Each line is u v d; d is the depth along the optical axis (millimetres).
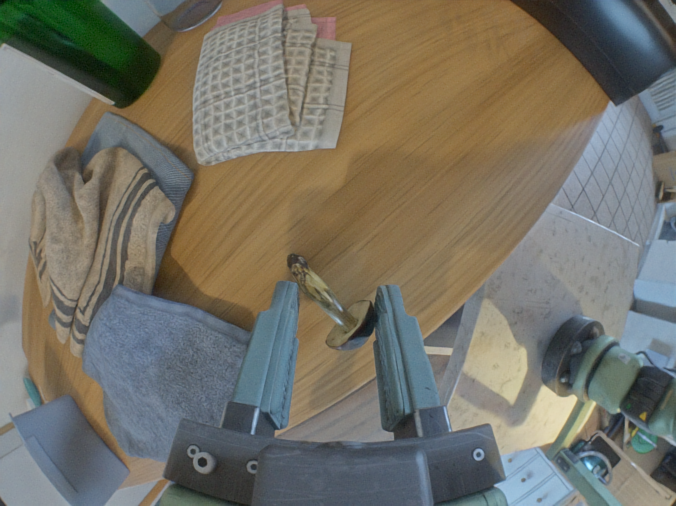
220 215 146
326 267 143
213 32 120
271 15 111
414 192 138
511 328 309
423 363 79
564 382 261
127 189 133
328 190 141
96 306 129
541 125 128
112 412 159
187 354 130
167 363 126
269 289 146
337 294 144
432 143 136
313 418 1090
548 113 127
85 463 119
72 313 128
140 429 133
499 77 128
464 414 320
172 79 144
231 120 120
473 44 128
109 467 151
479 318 312
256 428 56
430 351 903
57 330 118
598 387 179
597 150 906
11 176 96
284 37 117
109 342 113
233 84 115
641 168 853
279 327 93
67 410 154
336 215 141
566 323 294
